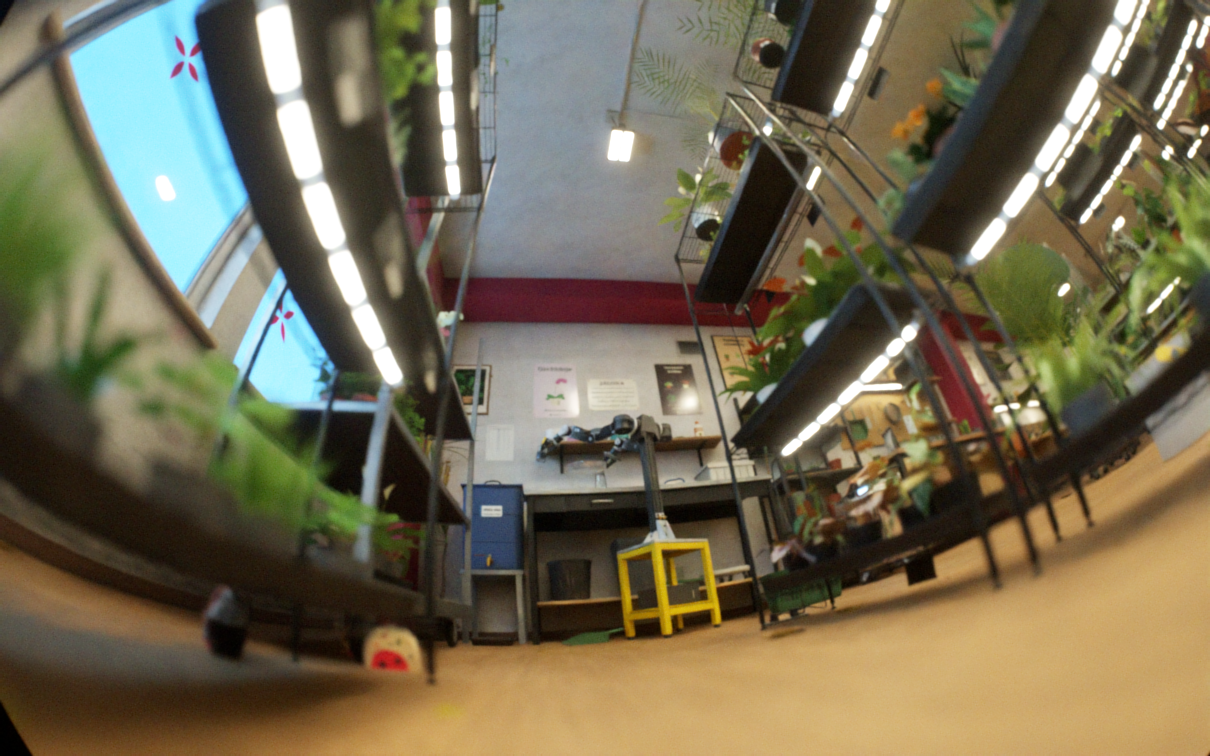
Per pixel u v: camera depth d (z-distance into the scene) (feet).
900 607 2.305
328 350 2.600
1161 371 0.667
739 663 2.048
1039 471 1.309
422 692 1.582
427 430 7.071
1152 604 0.266
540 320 12.307
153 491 0.410
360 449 3.853
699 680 1.759
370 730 0.835
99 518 0.278
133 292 2.079
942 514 1.933
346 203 1.715
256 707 0.693
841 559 2.849
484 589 7.910
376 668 2.142
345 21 0.871
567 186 9.483
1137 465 2.116
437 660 3.135
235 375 0.999
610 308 12.214
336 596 1.161
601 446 9.863
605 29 6.433
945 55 6.304
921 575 2.862
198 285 3.439
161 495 0.430
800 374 3.651
